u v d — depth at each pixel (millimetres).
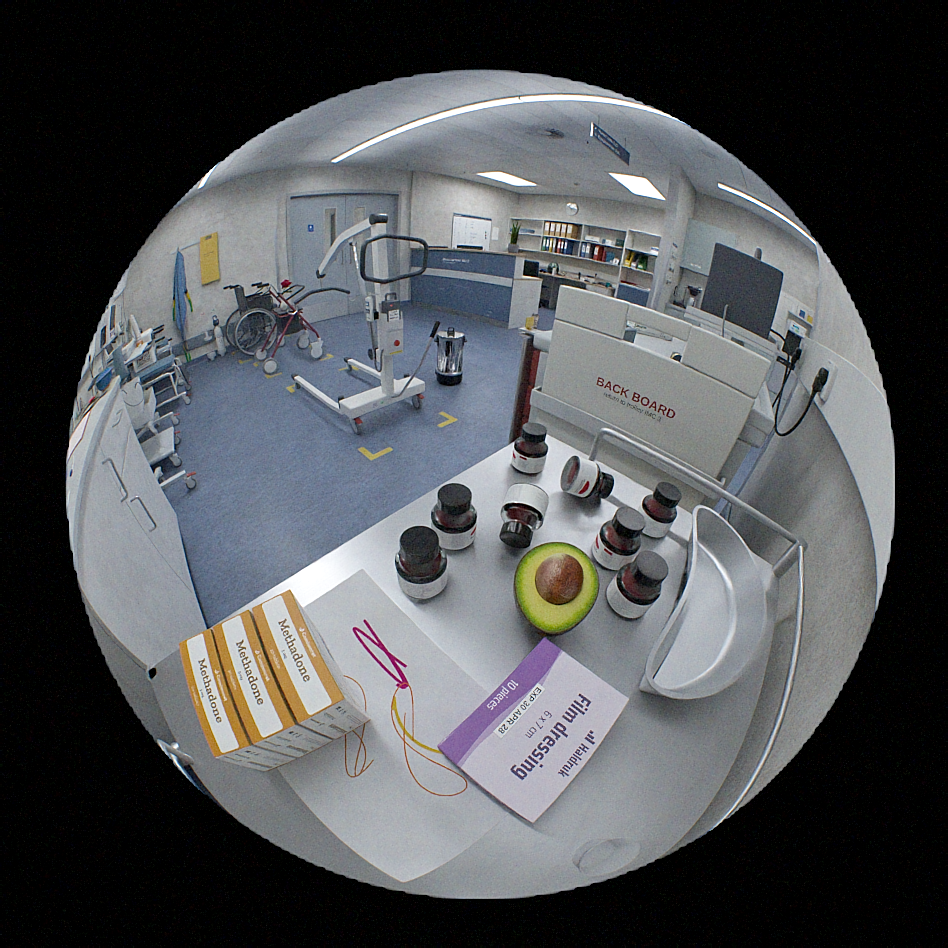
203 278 2589
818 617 247
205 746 136
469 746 163
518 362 3300
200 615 869
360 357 3167
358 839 118
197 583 1082
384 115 1494
